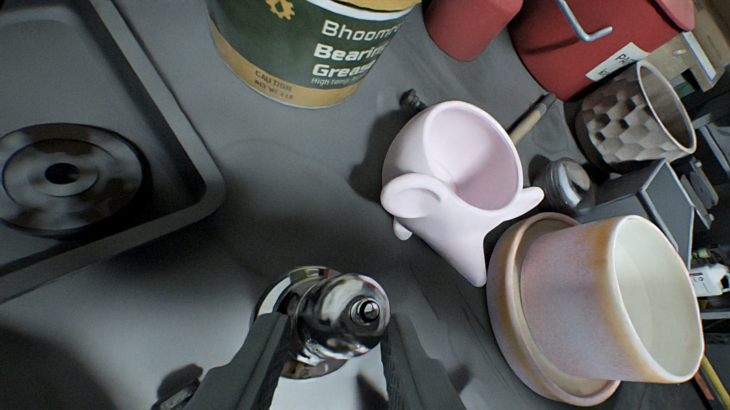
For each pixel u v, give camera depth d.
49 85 0.160
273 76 0.199
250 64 0.195
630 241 0.280
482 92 0.364
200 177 0.161
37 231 0.133
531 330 0.248
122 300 0.151
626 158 0.404
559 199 0.326
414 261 0.243
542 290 0.241
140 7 0.197
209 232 0.178
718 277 1.862
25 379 0.128
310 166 0.223
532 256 0.266
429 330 0.231
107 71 0.175
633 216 0.242
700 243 2.470
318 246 0.208
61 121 0.158
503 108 0.377
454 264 0.207
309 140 0.229
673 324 0.259
